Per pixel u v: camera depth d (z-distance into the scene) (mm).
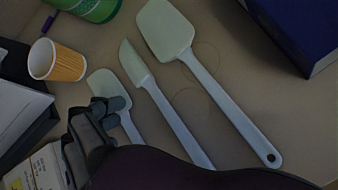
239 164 260
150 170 88
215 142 274
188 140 281
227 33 280
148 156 93
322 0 174
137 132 319
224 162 267
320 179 224
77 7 313
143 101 326
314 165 228
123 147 101
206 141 279
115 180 91
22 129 421
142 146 100
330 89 227
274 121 248
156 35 310
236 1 279
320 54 170
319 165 226
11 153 434
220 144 271
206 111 282
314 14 175
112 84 344
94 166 101
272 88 252
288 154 239
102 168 97
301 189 72
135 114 330
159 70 319
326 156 224
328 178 221
